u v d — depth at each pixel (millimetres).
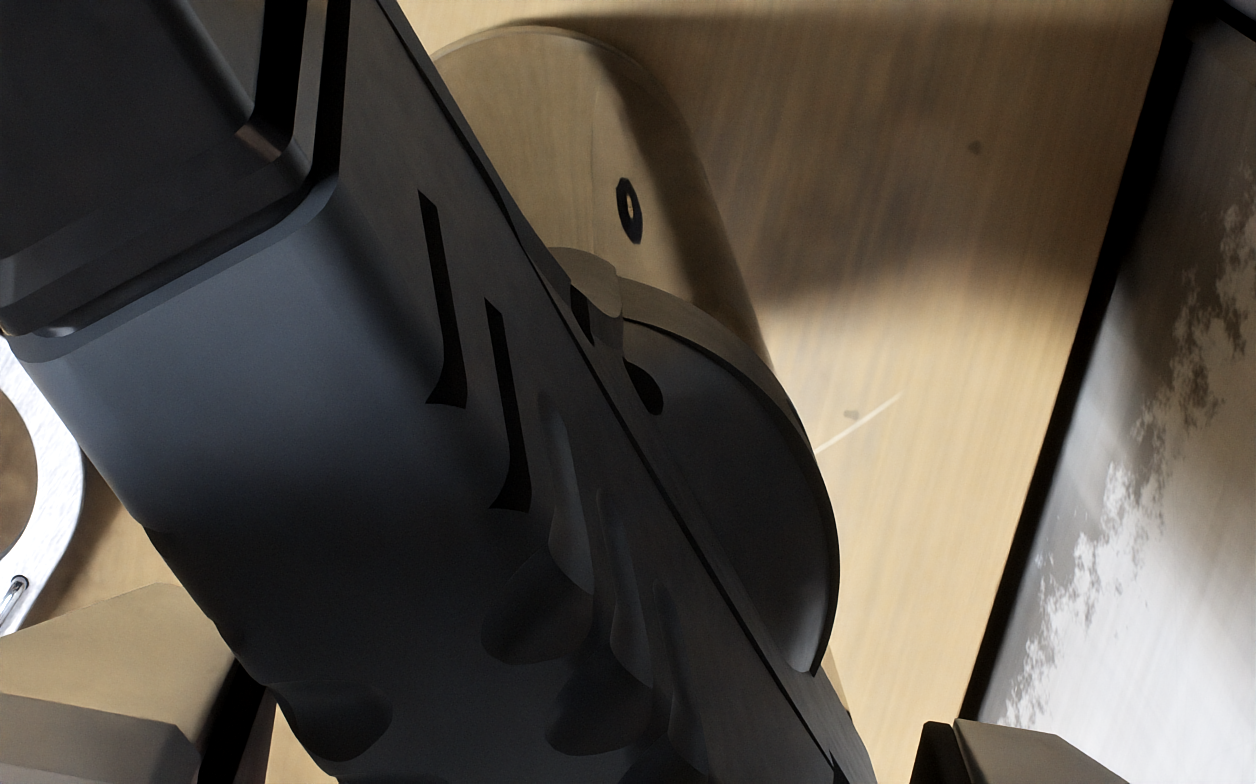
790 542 169
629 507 139
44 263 113
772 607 165
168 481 119
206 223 113
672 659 138
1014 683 294
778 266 281
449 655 126
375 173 120
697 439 163
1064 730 273
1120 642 261
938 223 280
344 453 120
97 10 108
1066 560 285
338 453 120
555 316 139
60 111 110
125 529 287
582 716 131
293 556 122
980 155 277
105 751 120
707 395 165
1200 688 236
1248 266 246
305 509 121
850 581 294
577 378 138
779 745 150
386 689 127
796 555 169
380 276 117
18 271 113
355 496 121
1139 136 289
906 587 294
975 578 294
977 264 282
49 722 122
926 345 284
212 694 141
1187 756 235
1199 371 254
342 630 125
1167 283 269
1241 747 222
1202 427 250
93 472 285
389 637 125
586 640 128
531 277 137
